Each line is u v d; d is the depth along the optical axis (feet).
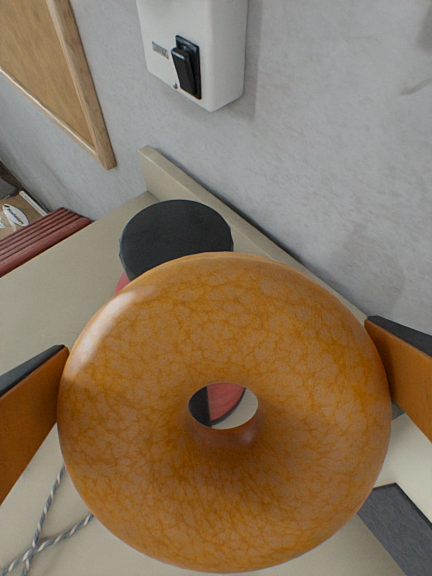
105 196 2.757
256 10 0.877
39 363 0.333
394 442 0.753
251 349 0.288
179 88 1.050
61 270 1.554
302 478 0.315
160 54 1.025
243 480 0.336
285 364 0.290
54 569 1.022
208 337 0.285
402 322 1.126
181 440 0.342
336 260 1.189
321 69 0.840
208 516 0.324
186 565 0.332
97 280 1.525
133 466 0.310
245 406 1.249
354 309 1.179
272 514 0.320
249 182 1.298
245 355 0.290
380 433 0.311
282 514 0.319
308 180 1.075
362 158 0.895
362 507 0.936
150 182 1.705
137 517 0.316
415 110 0.738
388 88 0.753
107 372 0.293
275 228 1.342
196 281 0.292
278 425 0.328
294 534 0.320
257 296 0.287
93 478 0.311
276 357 0.289
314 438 0.307
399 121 0.775
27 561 1.017
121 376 0.291
